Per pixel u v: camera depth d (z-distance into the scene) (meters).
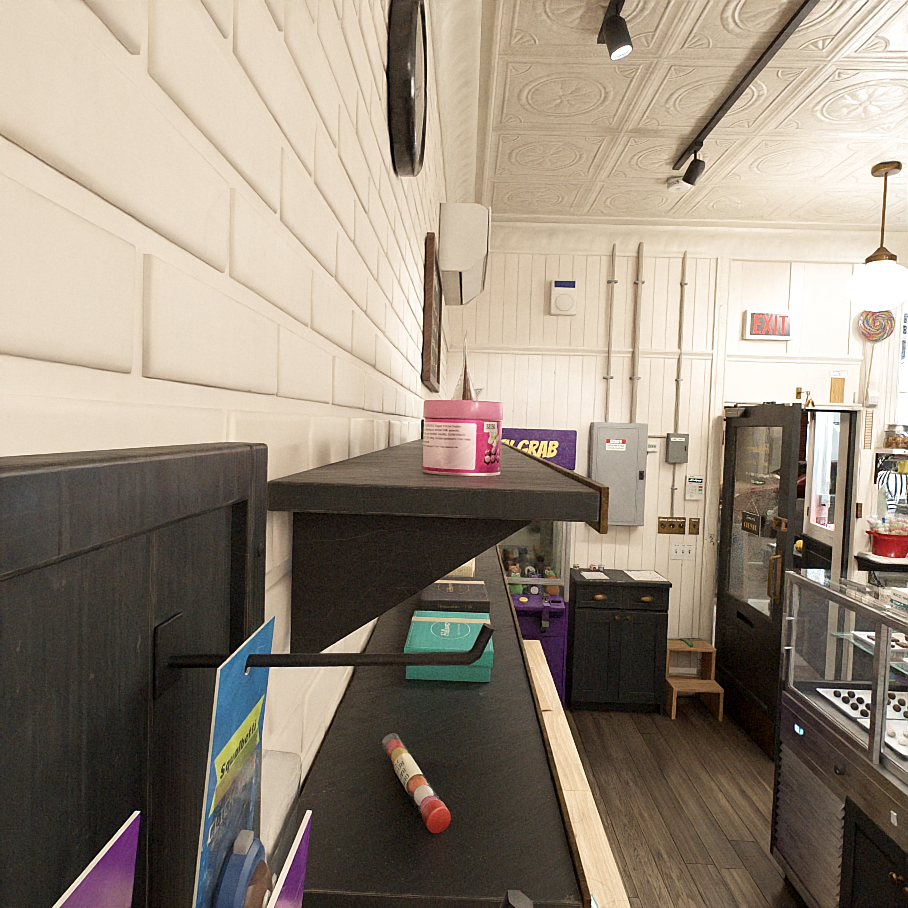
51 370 0.238
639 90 2.641
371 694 0.837
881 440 4.532
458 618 1.028
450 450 0.579
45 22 0.220
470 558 0.546
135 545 0.251
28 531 0.175
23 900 0.192
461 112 2.766
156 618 0.271
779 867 2.829
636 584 4.235
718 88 2.610
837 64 2.411
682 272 4.516
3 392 0.214
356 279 0.836
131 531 0.229
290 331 0.545
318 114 0.628
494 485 0.493
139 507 0.234
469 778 0.645
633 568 4.612
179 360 0.332
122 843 0.146
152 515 0.244
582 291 4.538
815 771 2.453
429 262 2.051
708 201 3.890
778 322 4.496
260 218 0.451
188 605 0.302
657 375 4.550
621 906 1.286
